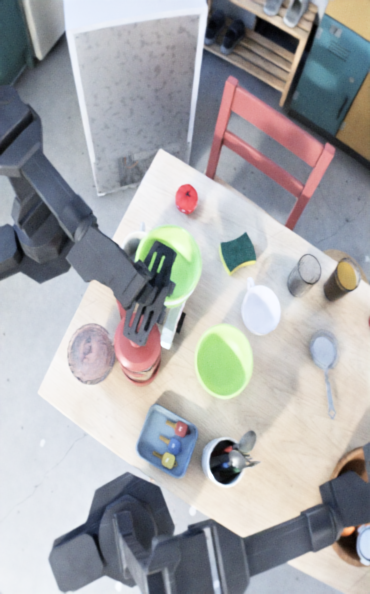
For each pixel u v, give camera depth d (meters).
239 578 0.413
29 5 1.746
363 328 0.962
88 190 1.865
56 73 2.082
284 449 0.863
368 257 1.862
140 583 0.451
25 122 0.571
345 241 1.878
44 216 0.890
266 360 0.923
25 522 1.413
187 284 0.802
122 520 0.647
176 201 0.990
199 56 1.286
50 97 2.026
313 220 1.899
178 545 0.411
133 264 0.554
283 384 0.908
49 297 1.697
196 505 0.817
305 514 0.455
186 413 0.876
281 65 2.069
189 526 0.438
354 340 0.950
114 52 1.180
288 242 1.019
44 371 1.601
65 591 0.695
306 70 1.766
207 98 2.081
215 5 2.272
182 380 0.897
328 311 0.969
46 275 0.939
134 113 1.446
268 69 2.050
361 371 0.927
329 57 1.637
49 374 0.879
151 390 0.886
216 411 0.881
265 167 1.196
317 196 1.943
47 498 1.450
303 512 0.462
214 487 0.830
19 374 1.588
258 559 0.427
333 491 0.463
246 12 2.196
